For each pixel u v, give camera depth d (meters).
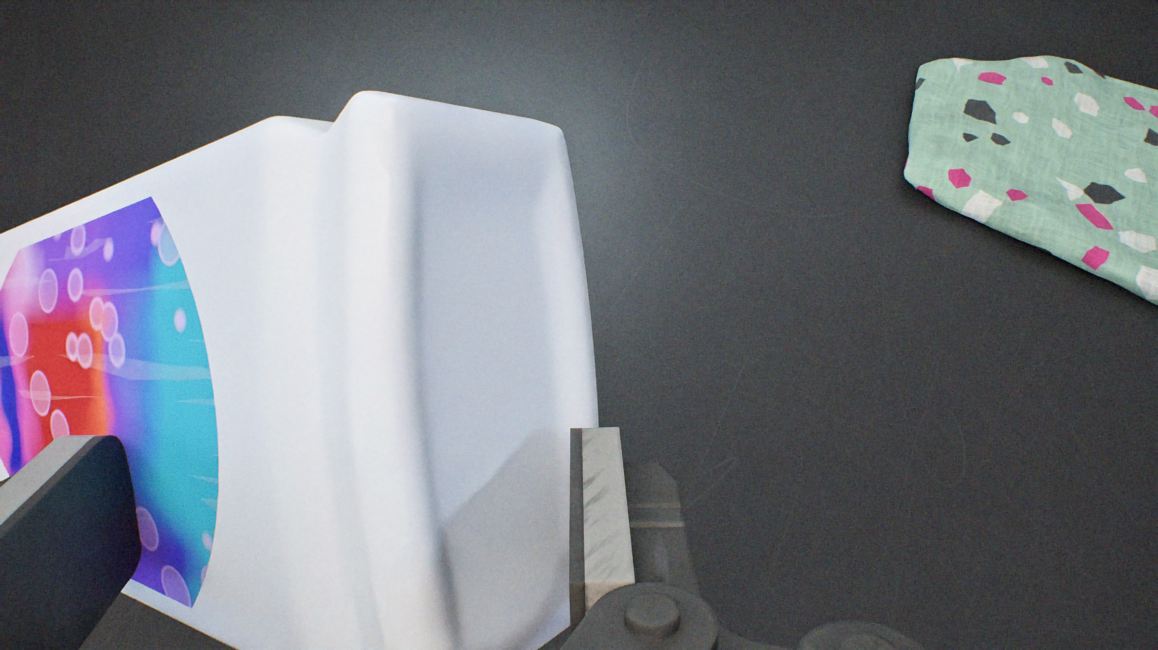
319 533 0.107
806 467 0.368
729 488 0.361
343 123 0.102
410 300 0.100
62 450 0.118
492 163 0.116
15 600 0.101
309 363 0.106
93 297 0.133
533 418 0.125
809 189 0.466
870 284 0.429
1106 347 0.411
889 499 0.360
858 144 0.489
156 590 0.132
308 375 0.106
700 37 0.542
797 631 0.327
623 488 0.108
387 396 0.098
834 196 0.464
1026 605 0.336
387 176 0.099
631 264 0.431
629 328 0.408
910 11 0.567
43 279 0.144
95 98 0.489
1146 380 0.400
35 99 0.487
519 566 0.120
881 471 0.368
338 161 0.102
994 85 0.503
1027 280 0.434
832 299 0.422
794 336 0.408
